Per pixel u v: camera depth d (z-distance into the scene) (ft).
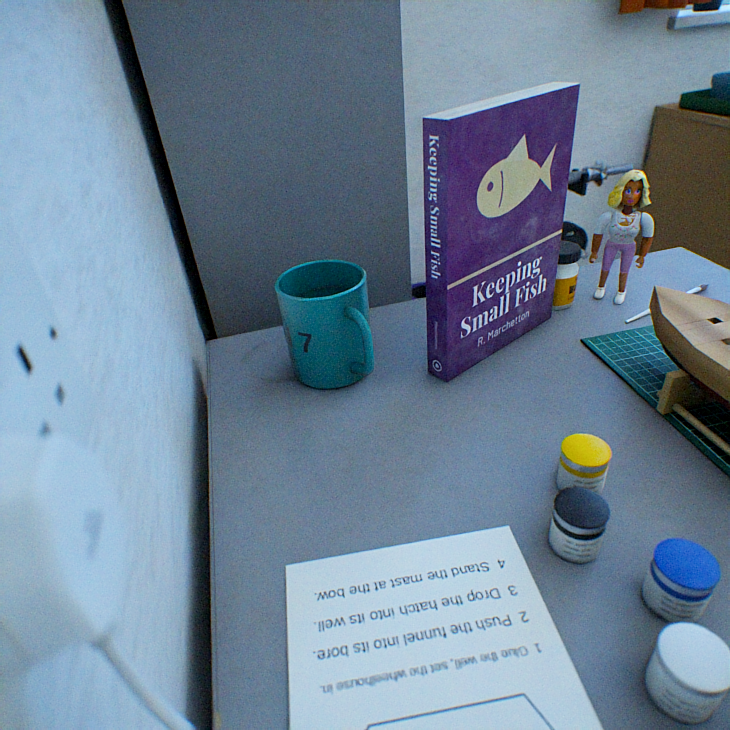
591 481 1.163
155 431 1.164
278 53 1.818
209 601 1.332
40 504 0.372
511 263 1.569
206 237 2.089
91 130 1.175
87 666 0.621
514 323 1.715
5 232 0.581
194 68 1.782
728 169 4.375
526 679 0.899
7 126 0.727
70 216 0.908
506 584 1.045
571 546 1.051
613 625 0.967
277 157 1.996
